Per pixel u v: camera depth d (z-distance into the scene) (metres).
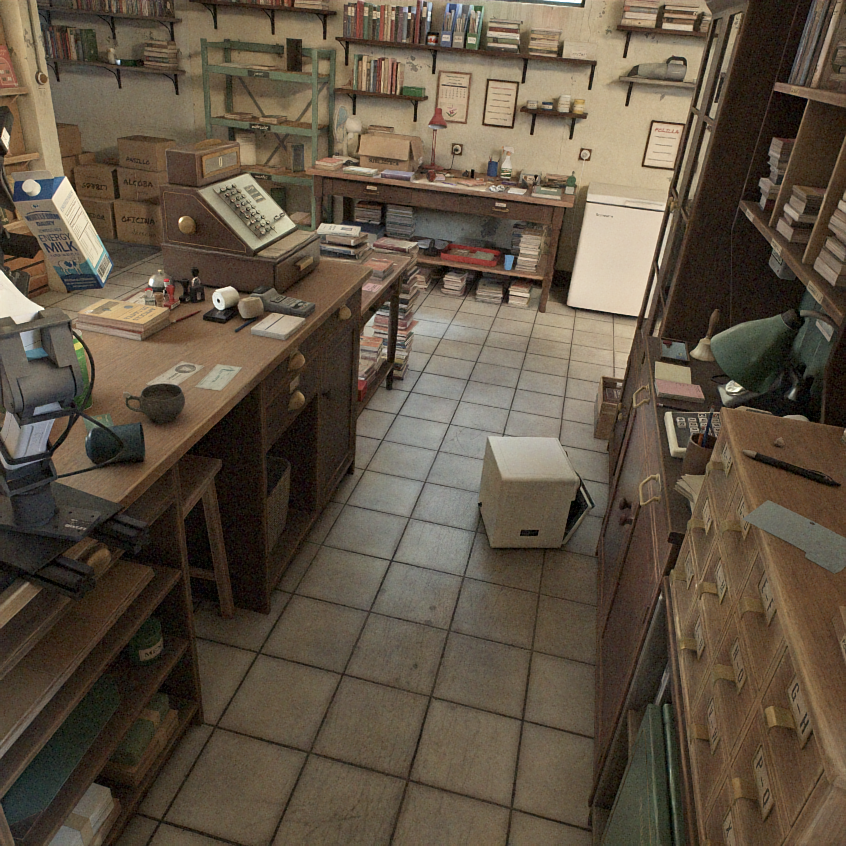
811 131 1.672
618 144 5.299
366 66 5.287
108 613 1.528
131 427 1.407
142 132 6.142
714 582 1.128
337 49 5.461
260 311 2.163
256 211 2.416
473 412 3.781
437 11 5.181
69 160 5.975
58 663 1.400
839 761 0.631
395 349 3.823
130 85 5.977
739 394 1.886
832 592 0.835
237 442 2.069
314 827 1.761
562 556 2.774
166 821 1.745
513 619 2.450
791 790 0.720
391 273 3.373
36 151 4.405
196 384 1.759
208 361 1.881
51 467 1.153
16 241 1.149
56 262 1.485
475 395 3.963
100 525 1.188
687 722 1.118
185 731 1.961
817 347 1.993
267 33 5.529
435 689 2.162
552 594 2.577
